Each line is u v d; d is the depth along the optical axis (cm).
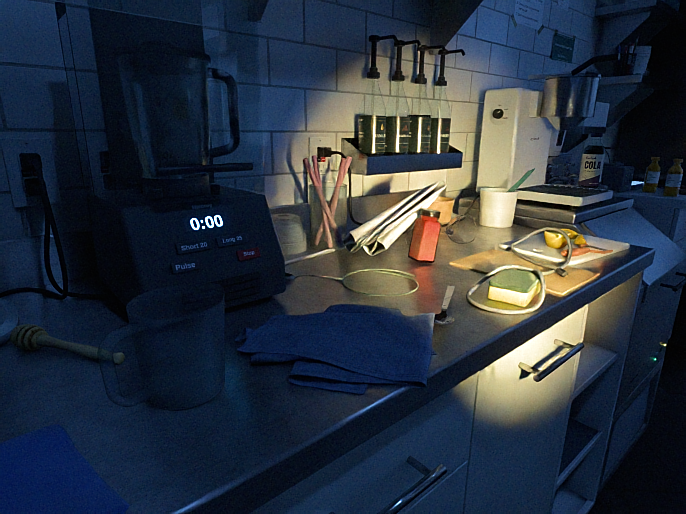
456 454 62.8
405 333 56.3
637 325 119.0
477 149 160.5
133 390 46.9
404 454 53.5
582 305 79.7
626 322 112.6
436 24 130.1
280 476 37.9
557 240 100.0
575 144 200.4
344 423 42.2
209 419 42.3
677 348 244.6
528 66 171.1
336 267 89.6
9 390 46.7
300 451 38.9
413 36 126.7
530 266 89.9
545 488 94.3
